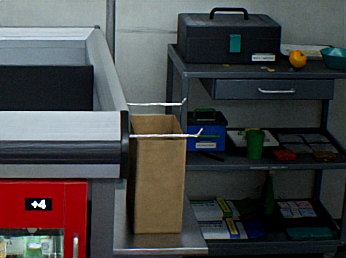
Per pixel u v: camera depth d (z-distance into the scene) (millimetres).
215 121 3615
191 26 3479
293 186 3983
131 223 2901
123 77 3865
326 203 4003
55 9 3794
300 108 3888
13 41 3700
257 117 3902
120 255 2764
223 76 3399
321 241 3572
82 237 2601
